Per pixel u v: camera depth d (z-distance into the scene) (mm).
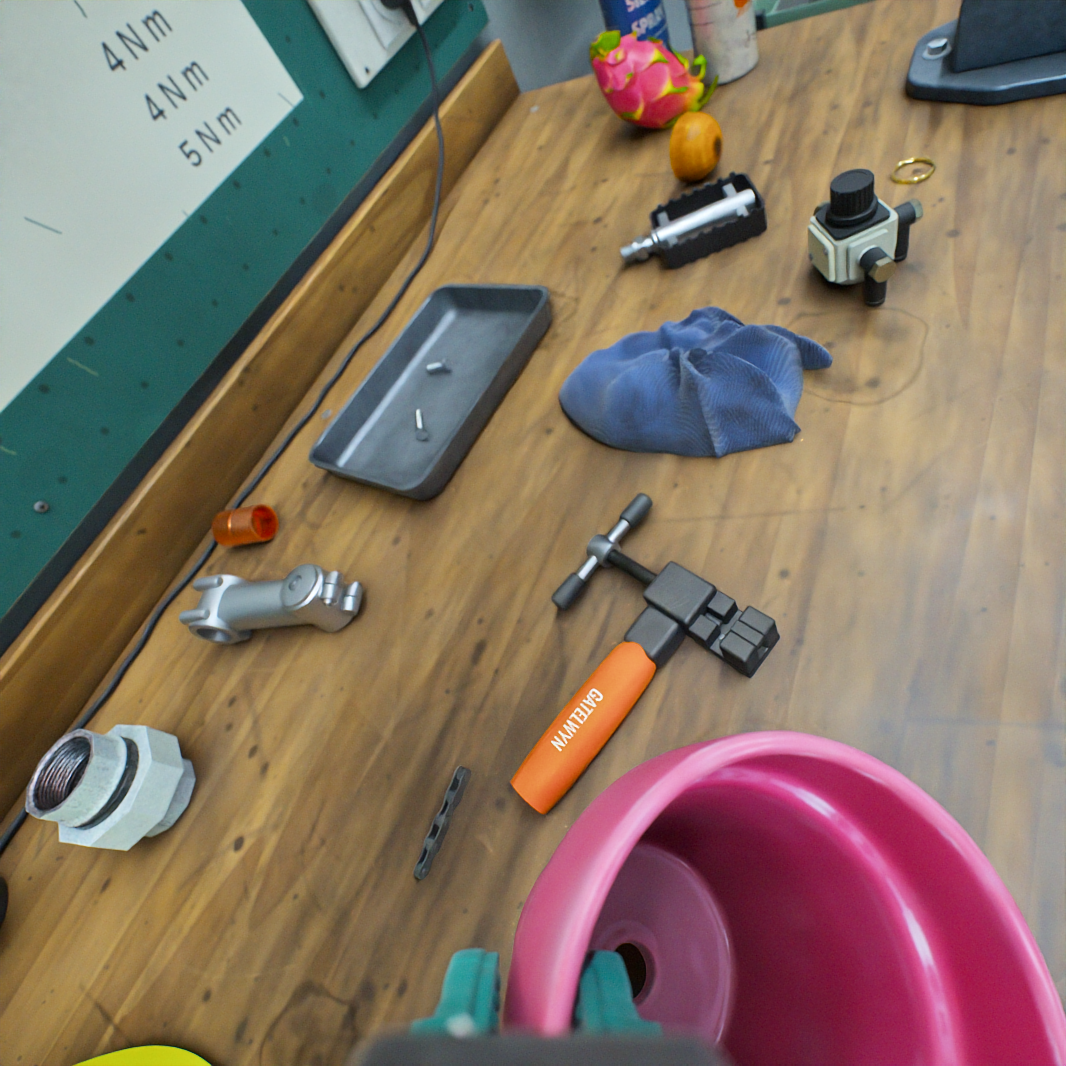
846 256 413
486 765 353
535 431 489
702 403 386
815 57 636
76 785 396
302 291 633
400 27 677
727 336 406
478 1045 51
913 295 421
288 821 382
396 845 347
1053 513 312
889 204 477
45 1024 369
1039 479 323
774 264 489
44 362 465
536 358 539
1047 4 457
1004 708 275
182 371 549
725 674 330
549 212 669
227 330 578
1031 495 320
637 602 373
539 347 546
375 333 669
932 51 533
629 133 698
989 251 416
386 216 711
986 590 304
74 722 508
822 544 349
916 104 531
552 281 595
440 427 534
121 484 542
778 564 352
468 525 461
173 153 520
